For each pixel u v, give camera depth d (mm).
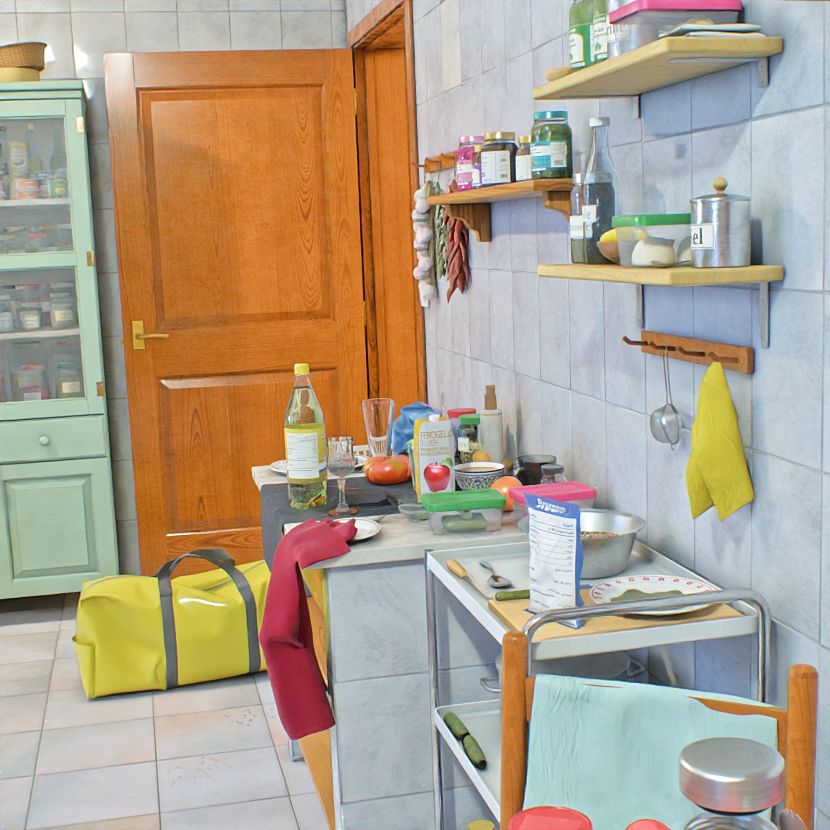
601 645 1792
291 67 4740
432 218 3756
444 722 2301
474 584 2141
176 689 3824
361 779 2421
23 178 4507
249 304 4841
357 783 2420
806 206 1700
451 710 2350
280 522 2601
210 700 3720
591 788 1620
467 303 3458
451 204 3143
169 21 4779
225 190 4764
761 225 1825
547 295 2790
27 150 4518
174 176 4724
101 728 3532
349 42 4819
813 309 1701
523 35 2819
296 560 2330
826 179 1646
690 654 2176
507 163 2761
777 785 945
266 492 2901
